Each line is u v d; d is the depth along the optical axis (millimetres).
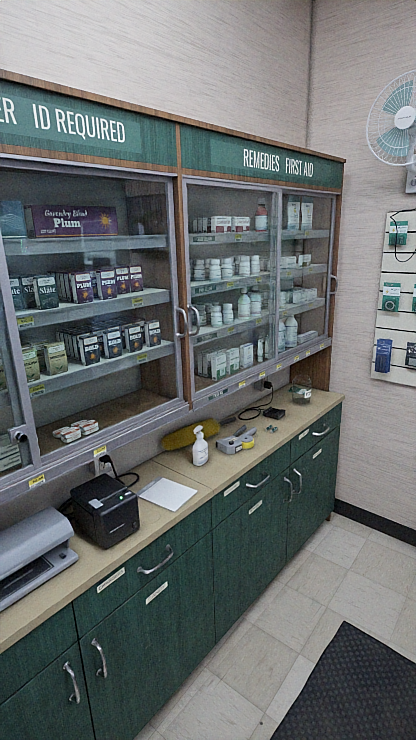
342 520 2722
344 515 2754
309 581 2257
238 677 1782
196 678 1782
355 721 1604
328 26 2079
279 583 2250
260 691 1725
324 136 2227
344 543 2523
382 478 2515
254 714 1644
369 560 2388
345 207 2250
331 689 1718
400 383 2280
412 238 2059
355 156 2151
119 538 1301
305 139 2279
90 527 1302
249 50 1811
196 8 1551
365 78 2031
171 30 1484
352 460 2618
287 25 1978
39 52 1164
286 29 1978
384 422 2416
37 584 1141
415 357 2164
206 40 1616
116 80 1358
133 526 1327
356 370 2447
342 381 2524
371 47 1982
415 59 1882
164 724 1619
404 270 2120
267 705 1674
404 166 2018
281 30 1951
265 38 1876
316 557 2421
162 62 1480
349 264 2315
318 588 2212
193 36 1564
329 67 2124
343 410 2570
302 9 2044
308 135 2281
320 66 2151
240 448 1823
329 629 1984
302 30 2076
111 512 1256
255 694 1715
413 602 2114
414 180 1959
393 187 2073
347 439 2603
